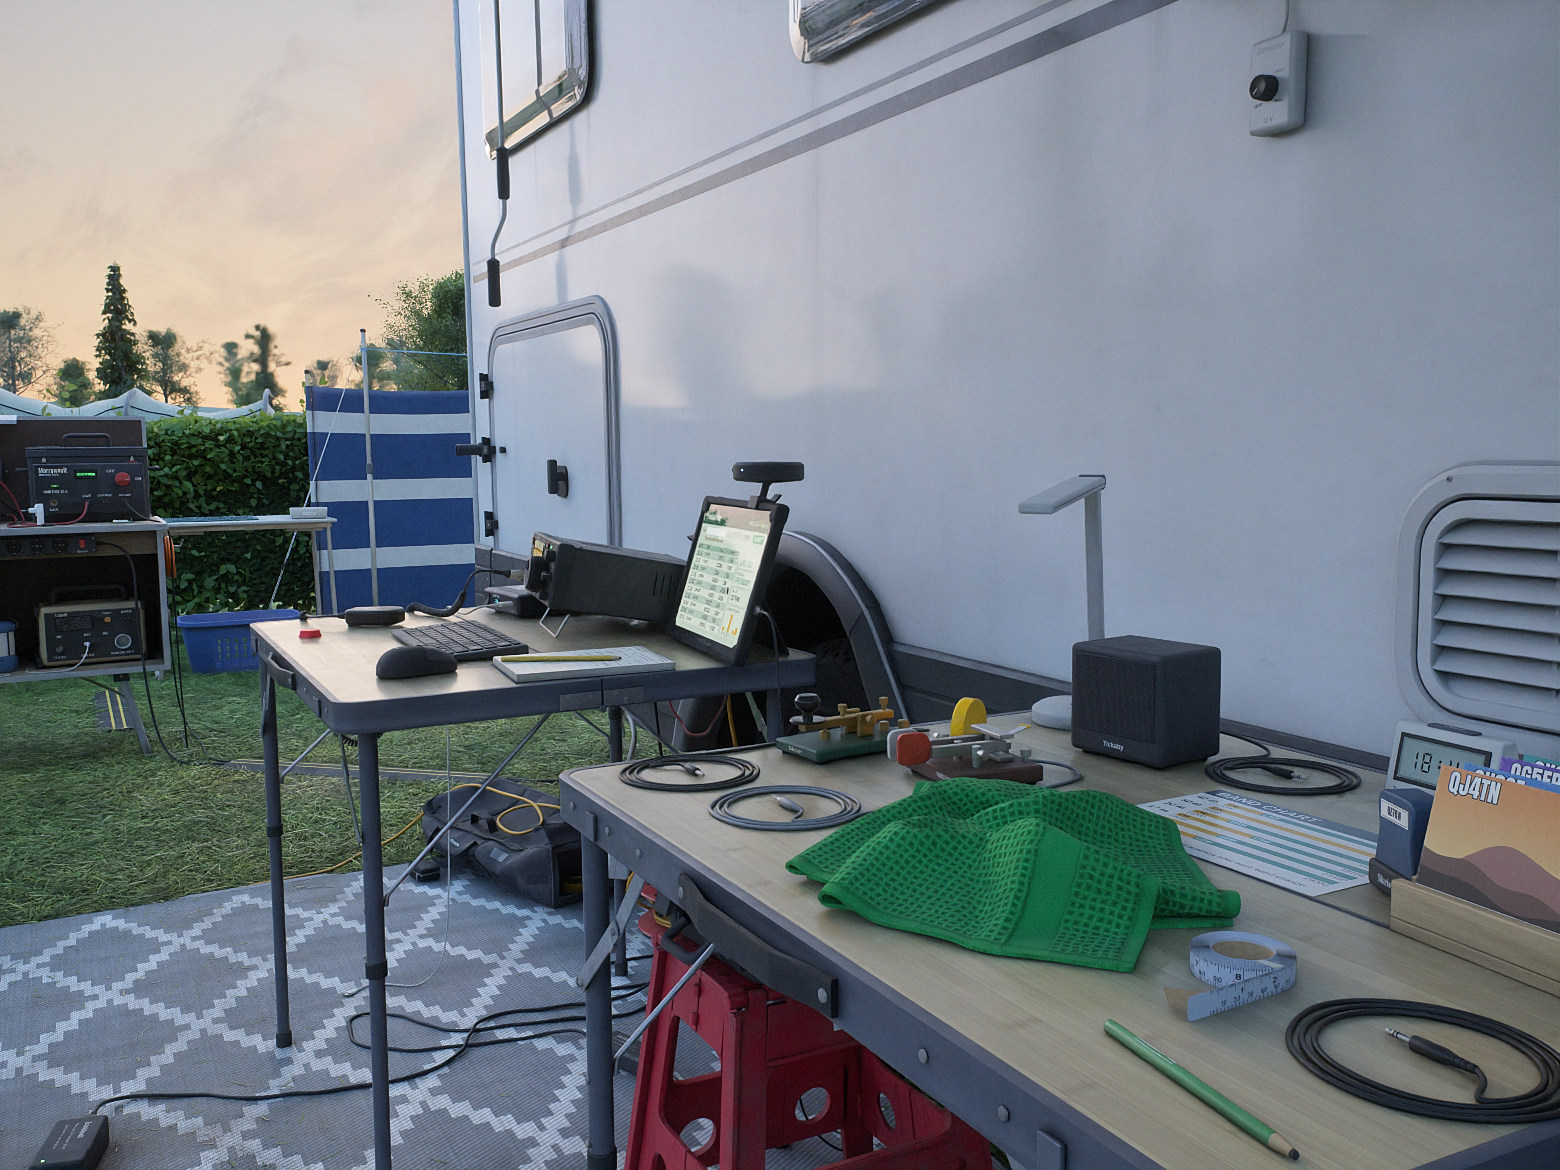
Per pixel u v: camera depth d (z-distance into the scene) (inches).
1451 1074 24.38
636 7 103.62
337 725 60.19
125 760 166.62
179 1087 83.03
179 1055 87.15
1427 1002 27.40
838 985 29.58
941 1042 26.04
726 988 57.66
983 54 66.08
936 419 71.38
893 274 74.23
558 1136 76.14
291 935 107.55
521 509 136.63
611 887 115.86
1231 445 53.52
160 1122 78.72
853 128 76.97
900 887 32.74
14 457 174.43
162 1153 75.28
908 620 74.94
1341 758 49.09
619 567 77.63
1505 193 43.09
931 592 72.76
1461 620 44.62
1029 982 28.45
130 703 167.75
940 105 69.46
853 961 29.66
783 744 48.88
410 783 155.59
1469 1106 23.05
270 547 277.62
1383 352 47.24
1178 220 55.34
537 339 128.70
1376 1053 25.18
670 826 40.13
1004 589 67.04
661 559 80.42
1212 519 54.62
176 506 268.35
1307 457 50.32
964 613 70.18
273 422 274.58
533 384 130.65
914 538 73.92
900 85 72.57
